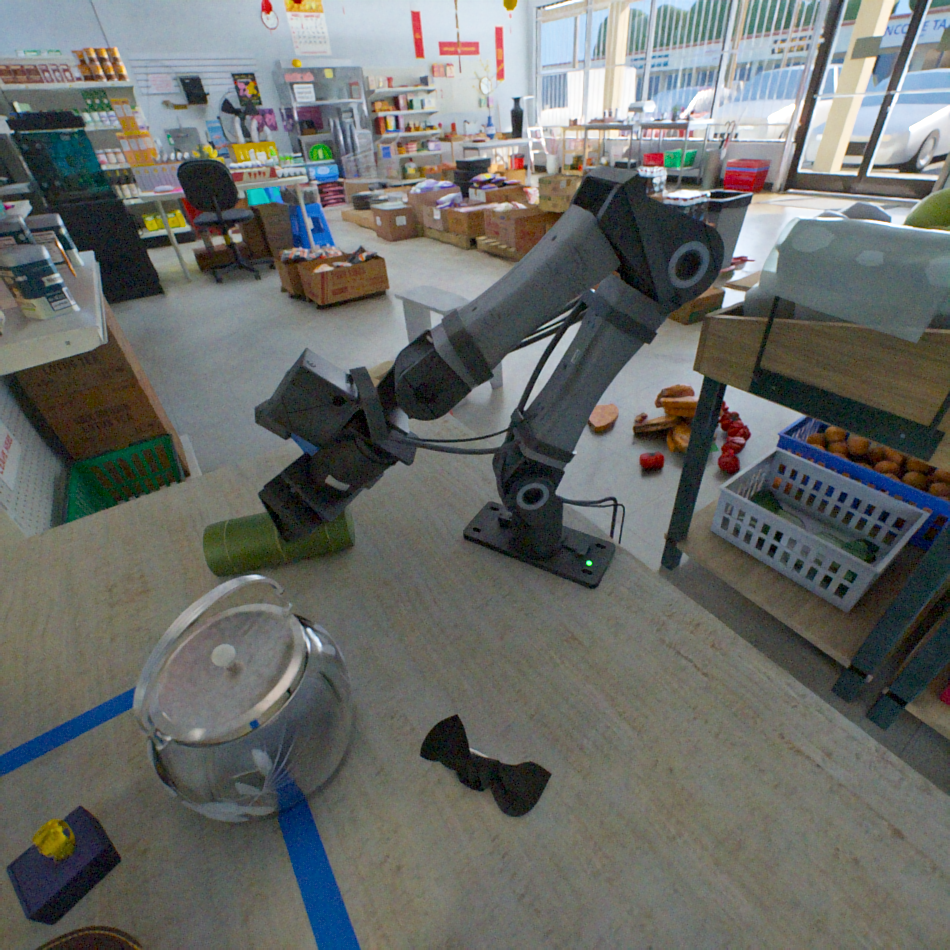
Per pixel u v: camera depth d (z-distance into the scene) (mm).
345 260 4038
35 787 426
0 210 2287
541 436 498
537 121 10313
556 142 10020
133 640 543
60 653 534
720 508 1419
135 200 5672
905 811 380
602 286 463
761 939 327
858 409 899
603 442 2124
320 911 350
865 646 1080
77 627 561
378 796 407
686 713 448
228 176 4027
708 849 367
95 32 6426
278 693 347
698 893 347
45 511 1261
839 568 1197
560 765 419
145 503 740
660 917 338
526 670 490
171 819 401
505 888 355
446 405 455
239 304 3994
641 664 489
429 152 9140
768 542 1334
